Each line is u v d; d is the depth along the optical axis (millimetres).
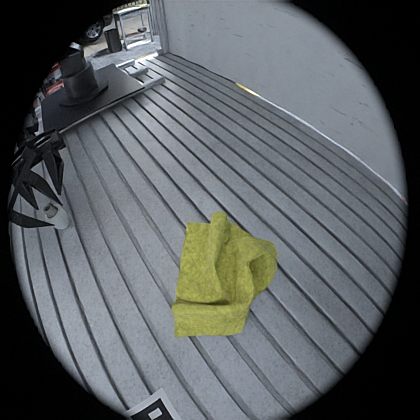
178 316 266
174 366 246
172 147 475
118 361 238
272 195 390
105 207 379
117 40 3175
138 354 244
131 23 5208
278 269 320
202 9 590
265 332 269
